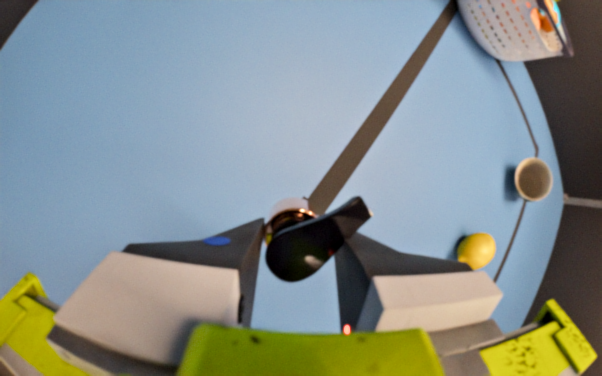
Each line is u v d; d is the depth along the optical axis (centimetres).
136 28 17.6
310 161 24.4
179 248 6.7
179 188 20.7
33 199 15.5
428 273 6.3
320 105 24.2
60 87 15.6
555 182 52.3
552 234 54.5
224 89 21.2
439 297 5.0
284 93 23.0
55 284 16.6
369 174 26.6
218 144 21.5
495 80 35.3
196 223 21.4
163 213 20.4
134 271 5.1
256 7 21.2
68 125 16.5
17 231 14.7
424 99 28.7
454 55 30.7
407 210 28.8
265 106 22.5
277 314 24.5
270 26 21.9
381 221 27.6
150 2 17.6
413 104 28.1
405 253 7.7
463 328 5.1
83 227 17.8
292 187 24.0
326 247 9.3
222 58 20.8
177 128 20.2
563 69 31.5
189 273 5.4
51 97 15.3
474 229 34.3
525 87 41.1
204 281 5.2
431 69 29.0
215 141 21.4
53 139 16.0
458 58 31.1
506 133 36.9
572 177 50.1
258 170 22.8
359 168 26.2
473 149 32.9
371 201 27.0
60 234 16.9
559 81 35.0
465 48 31.8
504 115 36.5
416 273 6.3
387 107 26.8
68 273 17.2
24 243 15.1
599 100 26.0
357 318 6.5
